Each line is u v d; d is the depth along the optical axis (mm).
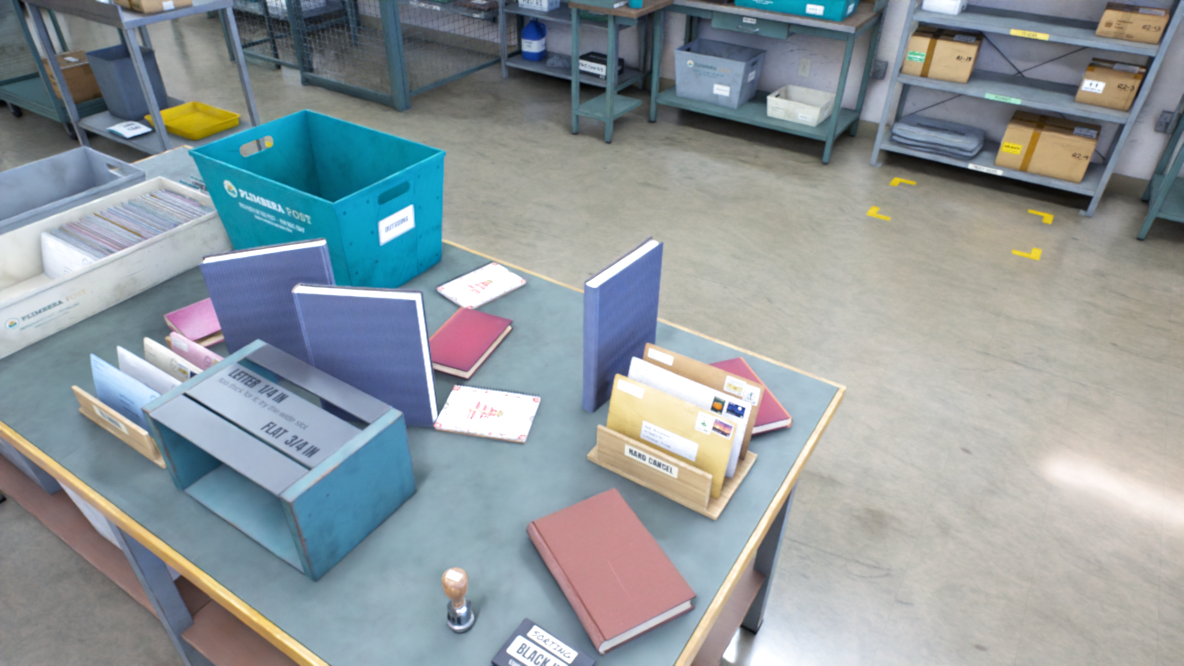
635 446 1272
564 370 1567
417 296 1275
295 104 5078
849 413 2678
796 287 3344
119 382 1373
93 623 1964
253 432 1146
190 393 1215
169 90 5255
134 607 2004
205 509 1254
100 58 4049
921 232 3780
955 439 2581
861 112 4745
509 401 1471
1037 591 2097
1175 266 3555
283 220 1668
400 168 1846
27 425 1407
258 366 1327
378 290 1281
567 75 5290
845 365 2899
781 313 3177
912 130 4330
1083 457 2522
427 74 5643
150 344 1445
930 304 3254
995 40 4166
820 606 2045
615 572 1131
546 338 1656
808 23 4055
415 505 1270
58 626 1956
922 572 2140
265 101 5114
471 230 3709
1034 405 2731
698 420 1247
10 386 1494
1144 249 3682
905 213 3945
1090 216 3947
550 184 4148
